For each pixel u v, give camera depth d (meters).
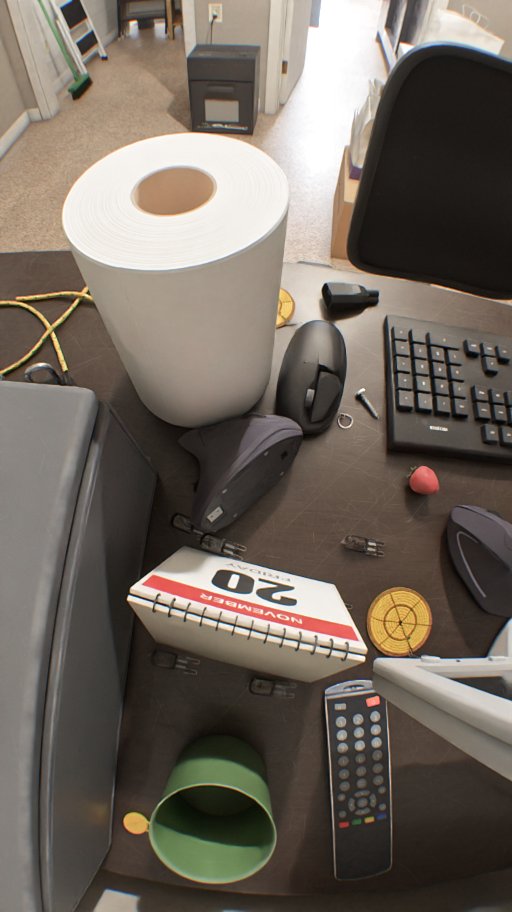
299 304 0.429
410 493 0.369
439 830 0.271
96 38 2.114
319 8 2.973
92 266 0.195
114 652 0.273
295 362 0.368
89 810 0.214
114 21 2.425
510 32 1.206
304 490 0.367
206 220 0.200
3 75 1.585
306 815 0.278
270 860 0.263
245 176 0.213
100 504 0.229
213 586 0.256
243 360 0.294
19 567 0.175
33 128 2.002
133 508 0.297
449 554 0.349
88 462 0.215
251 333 0.270
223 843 0.230
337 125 2.012
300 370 0.364
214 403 0.334
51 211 1.718
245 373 0.314
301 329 0.384
